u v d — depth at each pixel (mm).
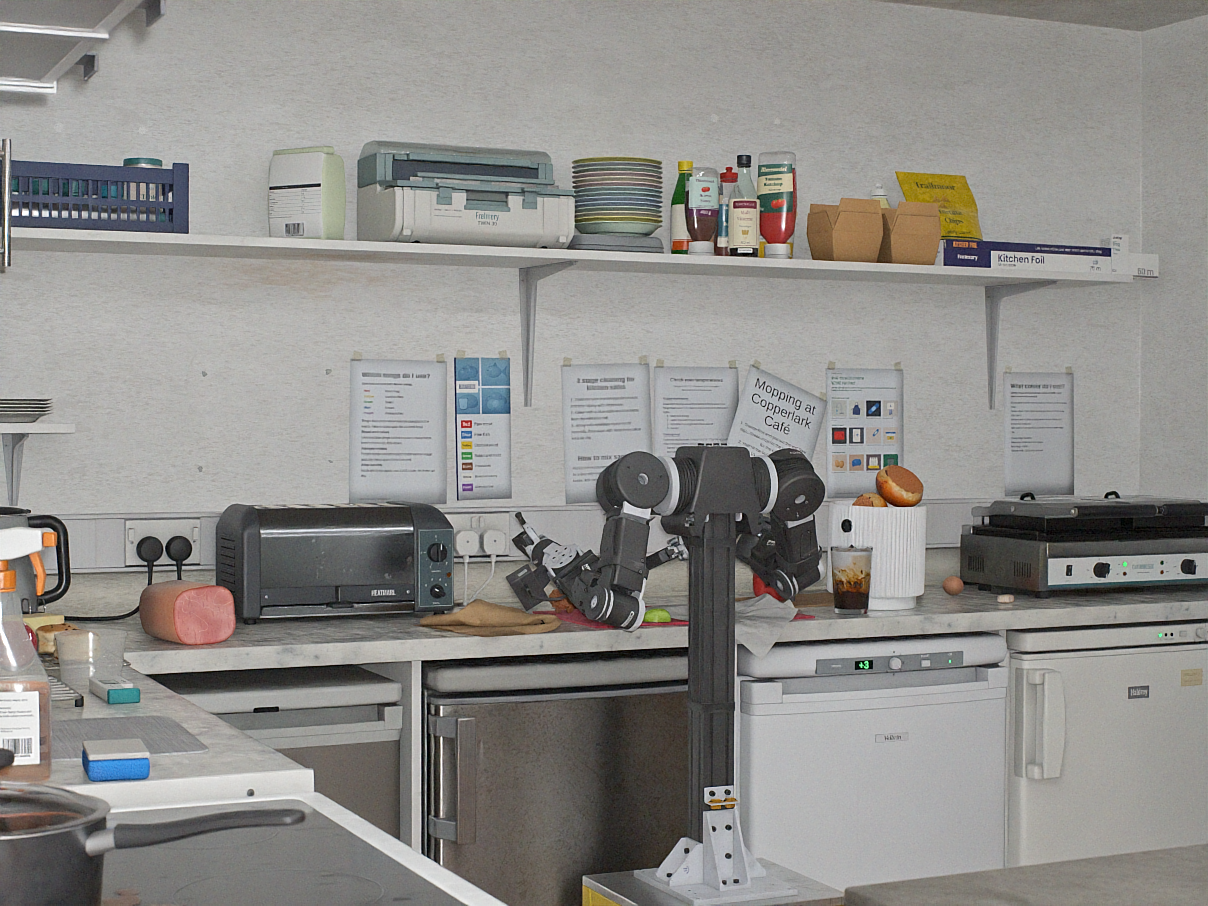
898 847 3846
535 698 3514
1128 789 4112
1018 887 1624
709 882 3373
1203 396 4649
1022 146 4691
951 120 4604
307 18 3942
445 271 4077
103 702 2655
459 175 3802
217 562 3805
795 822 3759
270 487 3928
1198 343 4664
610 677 3565
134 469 3813
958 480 4630
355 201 3992
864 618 3820
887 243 4232
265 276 3916
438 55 4062
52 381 3743
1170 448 4755
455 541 4021
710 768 3409
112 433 3793
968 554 4430
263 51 3905
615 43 4232
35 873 1514
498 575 4131
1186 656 4173
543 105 4164
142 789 2074
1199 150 4655
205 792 2103
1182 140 4708
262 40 3904
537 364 4169
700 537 3404
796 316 4435
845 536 3979
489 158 3922
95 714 2548
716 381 4349
